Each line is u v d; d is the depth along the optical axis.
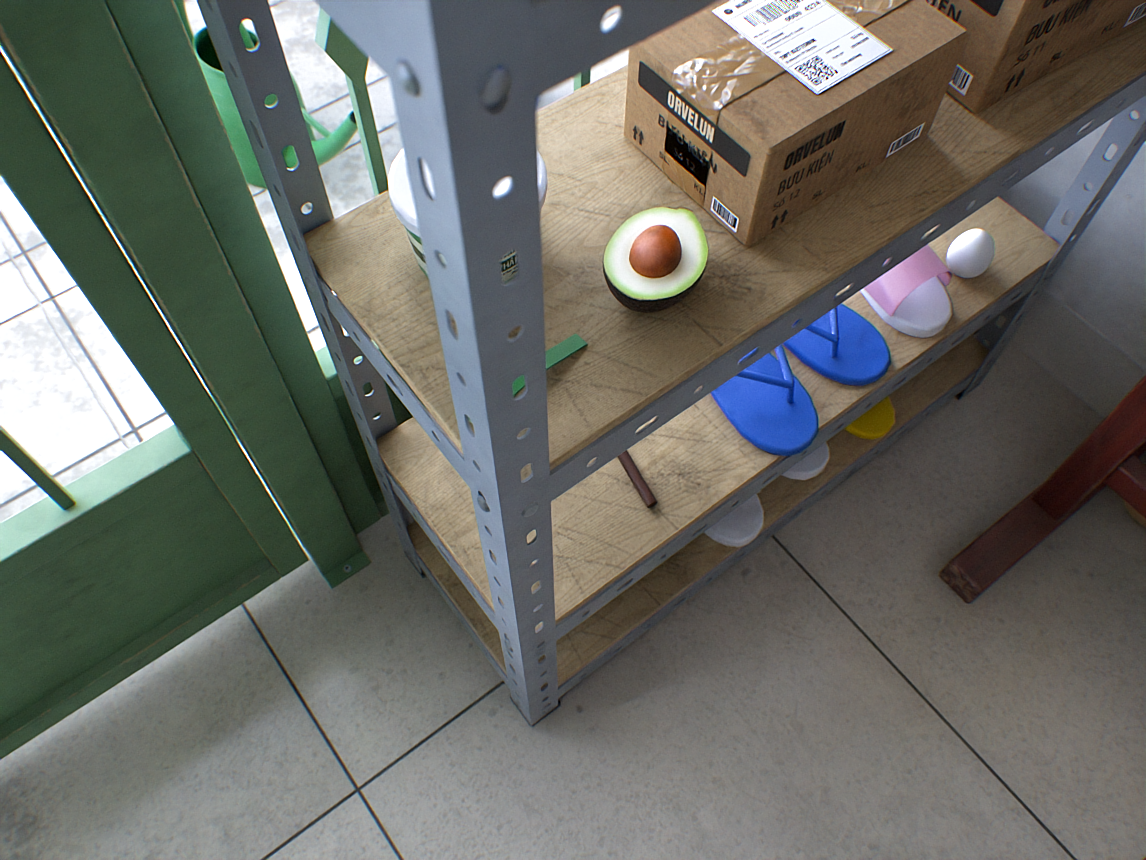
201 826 1.110
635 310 0.685
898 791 1.132
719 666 1.204
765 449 1.007
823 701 1.184
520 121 0.376
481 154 0.375
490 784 1.134
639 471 0.992
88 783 1.133
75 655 1.099
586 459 0.673
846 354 1.058
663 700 1.183
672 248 0.673
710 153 0.703
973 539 1.290
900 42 0.702
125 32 0.607
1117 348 1.298
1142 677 1.200
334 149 1.405
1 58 0.572
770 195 0.693
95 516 0.920
